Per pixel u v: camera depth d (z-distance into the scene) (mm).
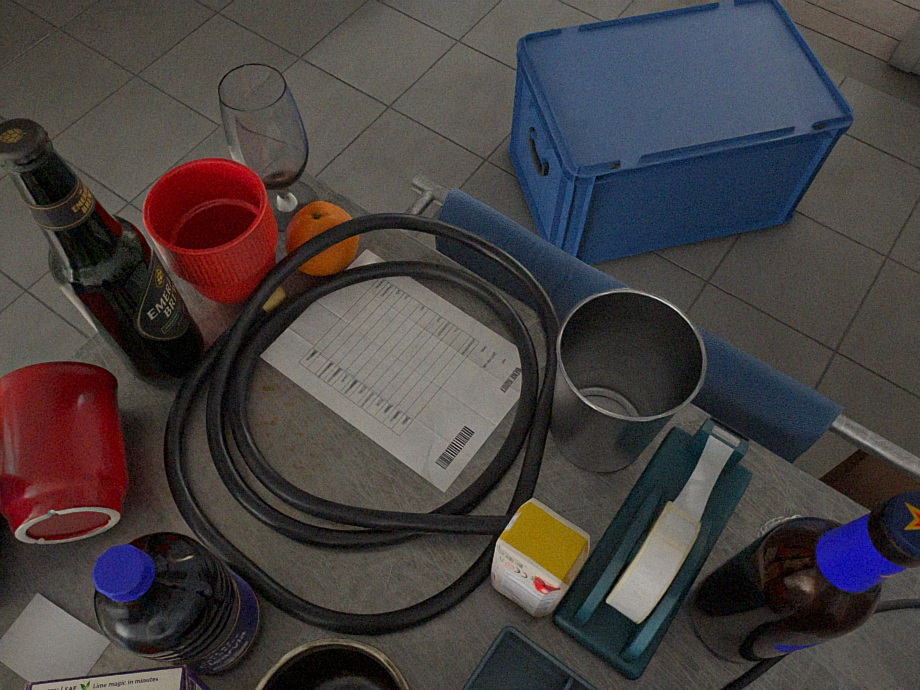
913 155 1878
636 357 528
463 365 582
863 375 1590
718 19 1635
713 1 2146
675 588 438
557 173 1555
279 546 516
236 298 576
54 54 2018
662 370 512
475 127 1909
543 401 554
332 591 503
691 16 1638
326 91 1963
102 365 580
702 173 1538
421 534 512
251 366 571
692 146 1450
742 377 595
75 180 414
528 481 526
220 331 595
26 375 489
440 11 2112
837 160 1868
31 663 474
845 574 339
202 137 1885
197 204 577
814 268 1716
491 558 501
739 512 530
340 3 2123
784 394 584
